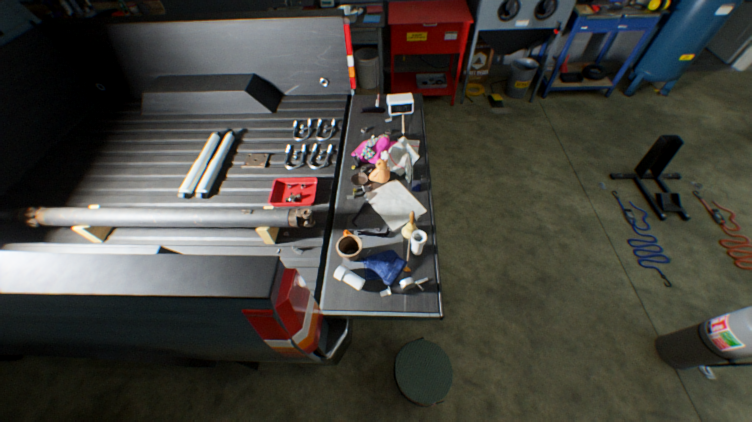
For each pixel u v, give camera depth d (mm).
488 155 3015
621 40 3501
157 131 2025
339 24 1817
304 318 936
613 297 2100
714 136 3037
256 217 1332
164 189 1688
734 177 2704
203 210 1361
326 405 1788
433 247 1393
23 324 916
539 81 3303
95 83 2203
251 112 2092
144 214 1364
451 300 2138
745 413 1679
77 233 1524
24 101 1816
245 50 1966
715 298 2066
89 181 1750
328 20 1801
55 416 1816
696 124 3159
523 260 2301
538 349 1921
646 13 2780
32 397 1883
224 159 1815
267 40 1909
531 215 2551
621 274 2199
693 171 2768
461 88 3763
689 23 2836
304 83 2141
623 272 2208
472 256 2341
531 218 2532
